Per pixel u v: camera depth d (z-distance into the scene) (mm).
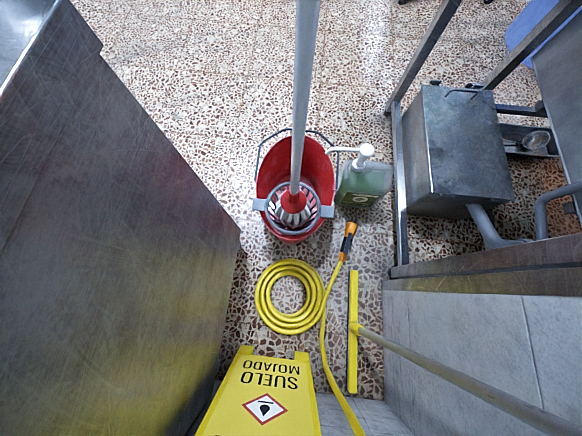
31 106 156
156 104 1208
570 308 311
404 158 1021
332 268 954
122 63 1295
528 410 274
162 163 319
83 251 211
